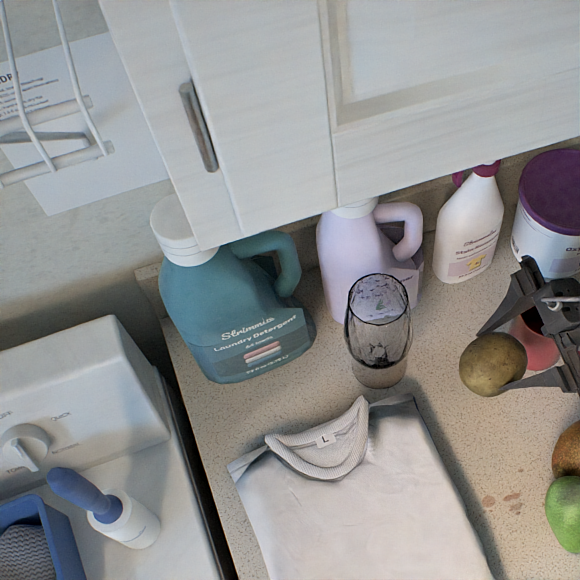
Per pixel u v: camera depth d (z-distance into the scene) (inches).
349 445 33.05
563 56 13.76
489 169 30.63
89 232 29.96
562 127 15.59
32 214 27.72
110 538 31.72
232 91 11.20
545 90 14.22
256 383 35.31
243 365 33.59
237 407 34.76
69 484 23.77
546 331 28.24
